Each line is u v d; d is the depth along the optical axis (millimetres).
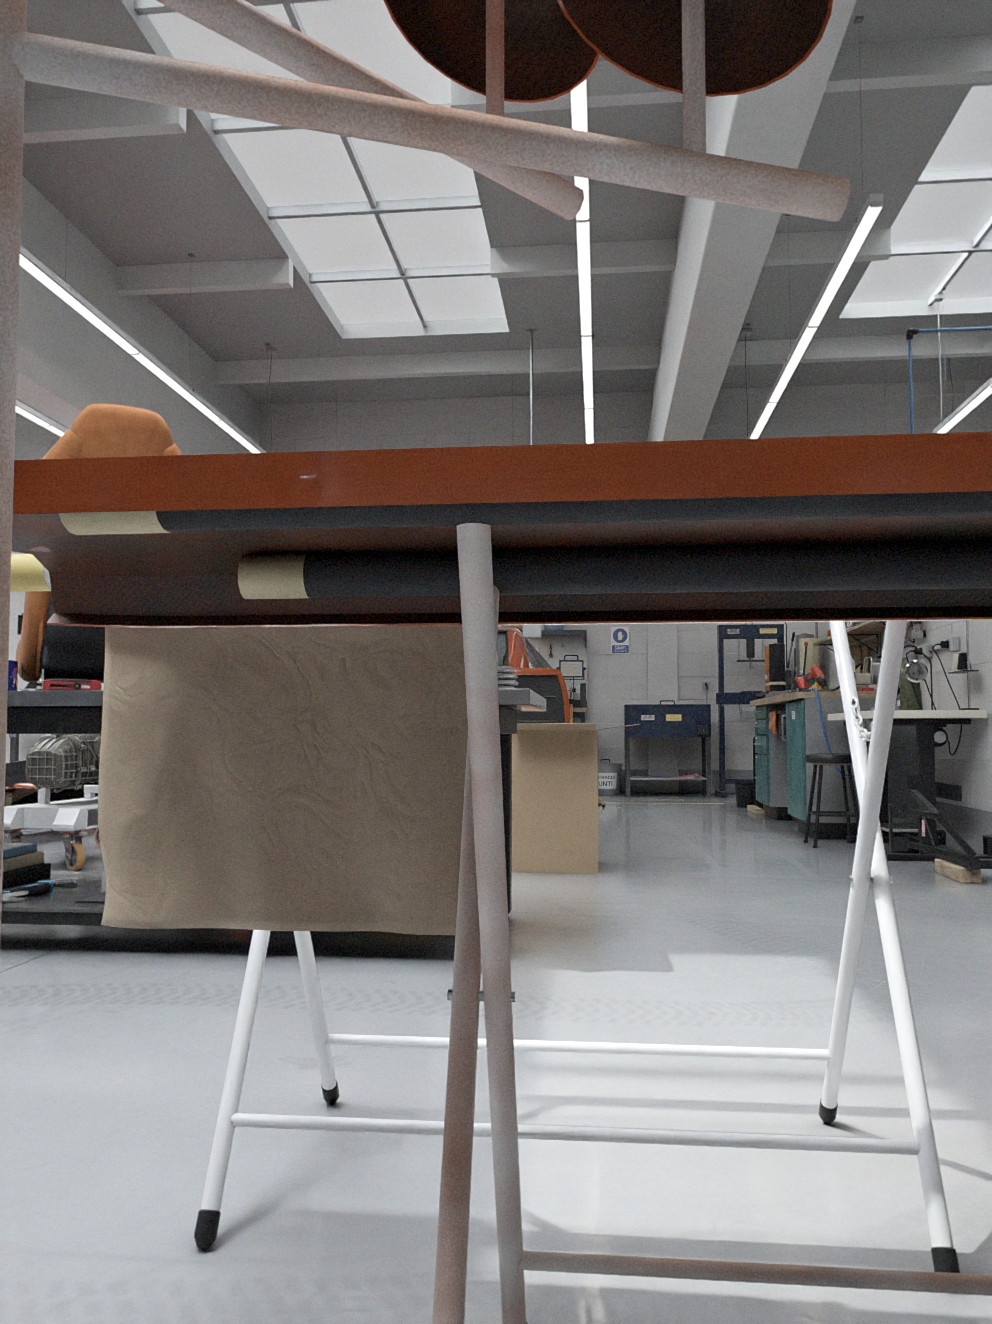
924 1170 1235
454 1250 787
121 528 743
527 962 2850
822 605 1127
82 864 4715
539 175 552
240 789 1191
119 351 7976
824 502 683
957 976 2687
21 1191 1428
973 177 6943
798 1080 1884
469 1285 1186
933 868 4820
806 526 1007
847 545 1048
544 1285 1186
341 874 1177
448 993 886
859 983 2612
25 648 3228
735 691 10815
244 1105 1758
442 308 9264
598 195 7053
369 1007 2384
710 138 4606
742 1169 1500
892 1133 1635
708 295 5432
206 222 7427
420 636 1192
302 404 11501
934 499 676
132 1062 1987
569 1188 1438
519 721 5735
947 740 5310
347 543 1084
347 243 8033
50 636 3207
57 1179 1467
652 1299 1156
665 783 10776
